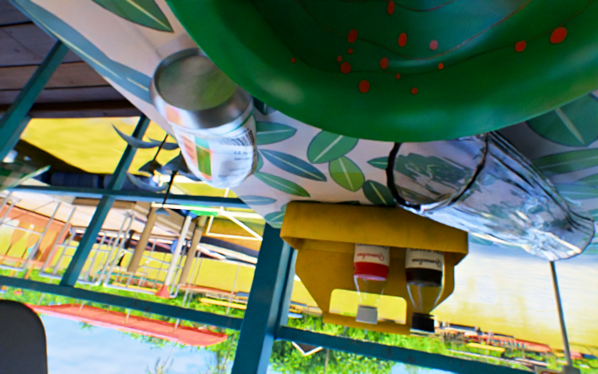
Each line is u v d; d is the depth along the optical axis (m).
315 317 42.087
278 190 0.419
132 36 0.205
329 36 0.149
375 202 0.404
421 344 40.716
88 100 1.649
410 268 0.387
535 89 0.118
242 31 0.125
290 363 44.678
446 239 0.367
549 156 0.252
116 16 0.192
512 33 0.126
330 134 0.275
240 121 0.196
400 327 0.412
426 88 0.148
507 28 0.127
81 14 0.195
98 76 1.444
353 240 0.394
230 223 4.793
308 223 0.419
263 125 0.279
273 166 0.353
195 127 0.185
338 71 0.153
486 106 0.131
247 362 0.822
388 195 0.377
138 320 6.291
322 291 0.464
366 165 0.317
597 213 0.332
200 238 5.171
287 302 0.980
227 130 0.195
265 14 0.133
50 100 1.715
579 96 0.106
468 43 0.138
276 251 0.944
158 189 0.984
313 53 0.149
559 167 0.264
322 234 0.407
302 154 0.317
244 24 0.126
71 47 0.224
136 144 0.991
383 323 0.420
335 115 0.150
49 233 5.275
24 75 1.536
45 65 1.012
